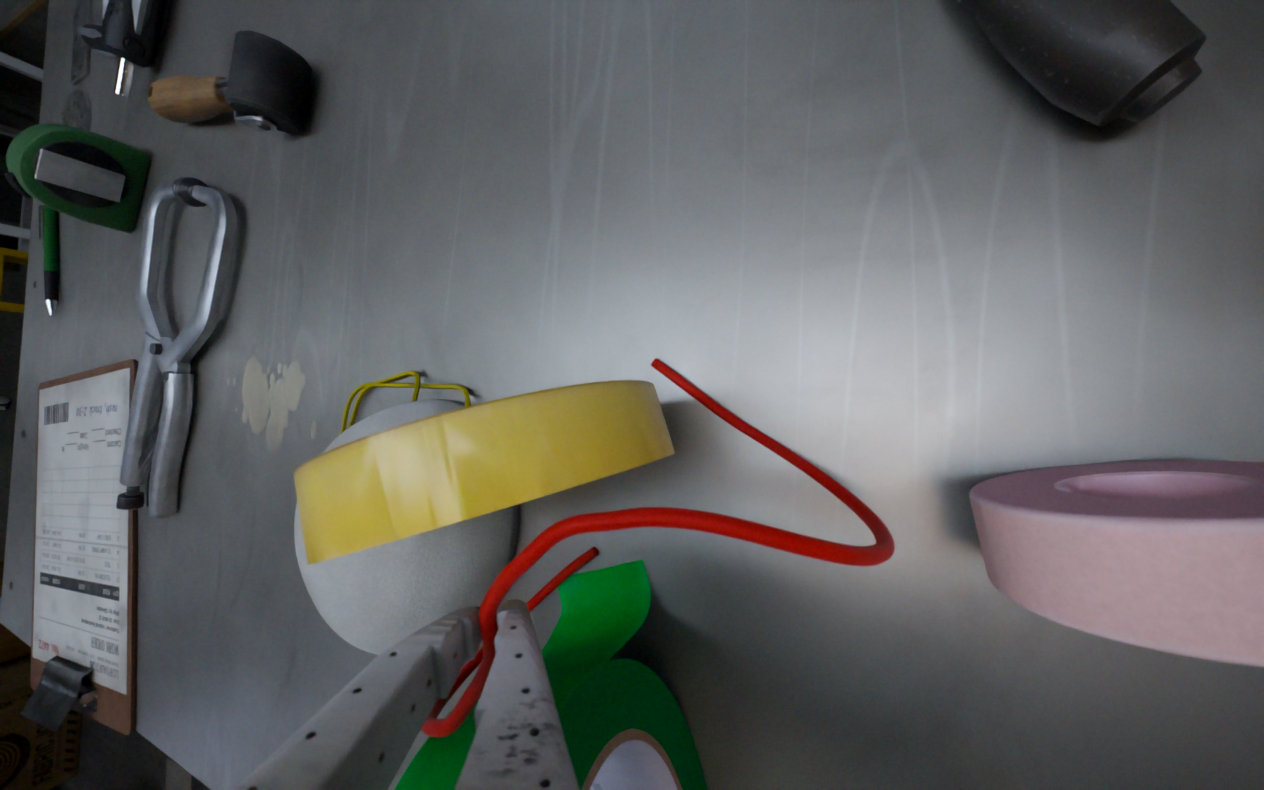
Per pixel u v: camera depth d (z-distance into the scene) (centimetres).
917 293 15.6
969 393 14.9
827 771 16.2
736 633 17.7
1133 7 11.6
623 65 20.8
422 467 9.7
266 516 30.9
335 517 10.2
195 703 33.7
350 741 7.6
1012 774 14.0
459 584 19.7
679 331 19.1
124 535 38.7
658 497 19.2
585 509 20.7
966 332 15.0
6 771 244.6
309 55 31.0
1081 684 13.5
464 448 9.8
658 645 19.0
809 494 16.8
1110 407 13.4
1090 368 13.7
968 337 15.0
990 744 14.3
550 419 10.5
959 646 14.7
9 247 358.4
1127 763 13.0
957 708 14.7
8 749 244.9
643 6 20.5
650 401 13.5
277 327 31.3
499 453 9.9
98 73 46.1
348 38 29.3
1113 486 11.9
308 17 31.2
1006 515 10.5
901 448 15.6
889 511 15.7
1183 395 12.8
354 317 27.9
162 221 36.9
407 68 26.8
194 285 36.3
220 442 33.7
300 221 30.7
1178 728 12.6
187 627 34.6
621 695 15.1
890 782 15.4
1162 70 11.5
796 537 9.4
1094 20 11.9
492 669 9.2
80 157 36.6
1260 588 7.5
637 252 20.1
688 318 19.0
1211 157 12.8
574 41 22.0
